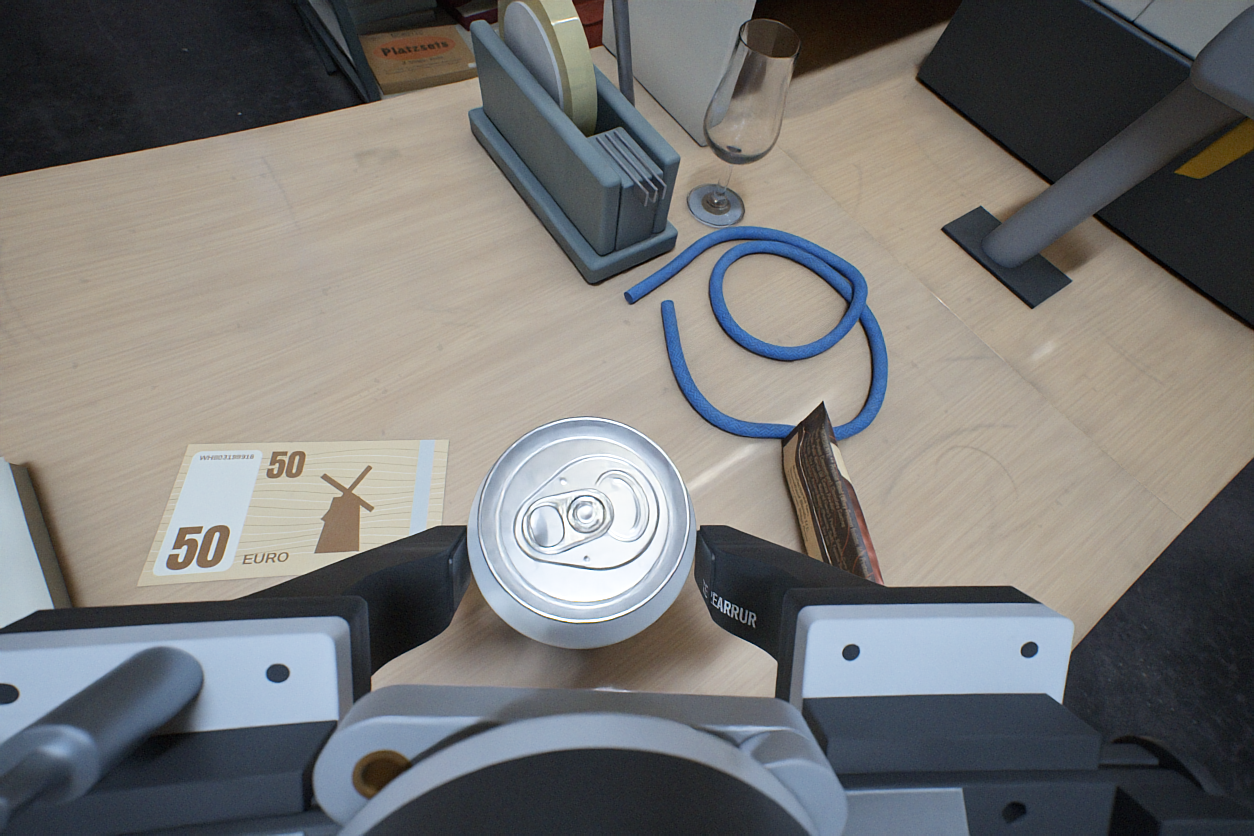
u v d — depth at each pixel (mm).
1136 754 77
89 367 294
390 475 289
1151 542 337
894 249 426
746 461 323
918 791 68
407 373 318
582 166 306
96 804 59
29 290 309
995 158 498
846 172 461
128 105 1573
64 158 1460
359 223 363
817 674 75
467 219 378
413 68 1462
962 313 404
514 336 340
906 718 72
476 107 432
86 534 258
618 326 355
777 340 368
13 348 293
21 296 307
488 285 355
